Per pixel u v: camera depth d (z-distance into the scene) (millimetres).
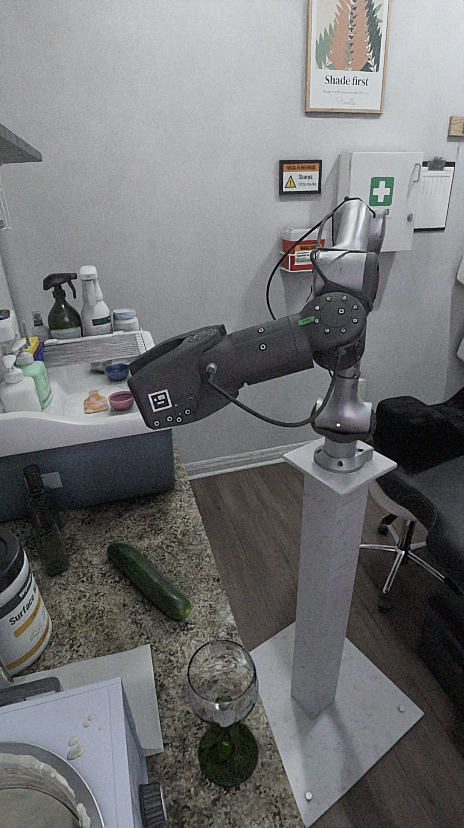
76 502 817
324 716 1298
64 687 523
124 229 1794
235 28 1573
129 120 1622
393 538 1831
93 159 1649
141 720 487
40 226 1704
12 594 498
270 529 2058
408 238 2034
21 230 1692
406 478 1291
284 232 1943
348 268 476
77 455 768
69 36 1454
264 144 1788
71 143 1605
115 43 1499
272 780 431
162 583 620
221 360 475
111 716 340
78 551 730
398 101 1846
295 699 1345
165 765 446
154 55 1547
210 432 2362
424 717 1289
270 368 478
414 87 1836
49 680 390
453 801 1093
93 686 363
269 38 1616
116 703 350
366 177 1851
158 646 571
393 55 1755
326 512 921
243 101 1694
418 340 2461
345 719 1287
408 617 1605
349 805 1102
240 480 2409
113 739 325
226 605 626
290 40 1637
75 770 303
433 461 1334
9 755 313
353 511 934
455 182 2088
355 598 1693
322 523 945
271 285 2079
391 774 1160
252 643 1540
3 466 739
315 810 1087
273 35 1614
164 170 1734
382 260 2175
